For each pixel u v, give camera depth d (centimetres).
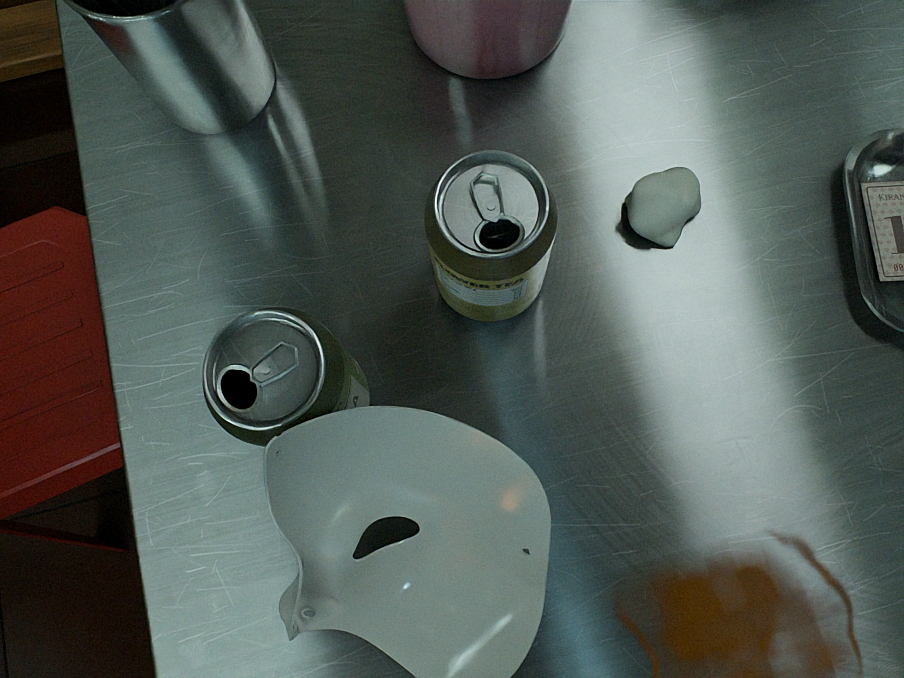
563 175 48.3
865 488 43.1
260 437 33.9
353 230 47.5
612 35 50.9
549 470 43.6
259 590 42.1
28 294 78.3
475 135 49.1
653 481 43.4
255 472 43.8
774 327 45.6
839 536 42.4
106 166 48.9
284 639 41.5
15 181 130.7
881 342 45.2
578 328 45.7
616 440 44.0
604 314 45.9
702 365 45.0
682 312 45.9
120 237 47.6
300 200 48.1
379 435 37.3
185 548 42.7
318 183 48.4
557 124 49.2
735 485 43.2
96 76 50.6
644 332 45.6
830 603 41.6
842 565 42.1
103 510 116.3
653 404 44.5
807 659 40.8
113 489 117.1
